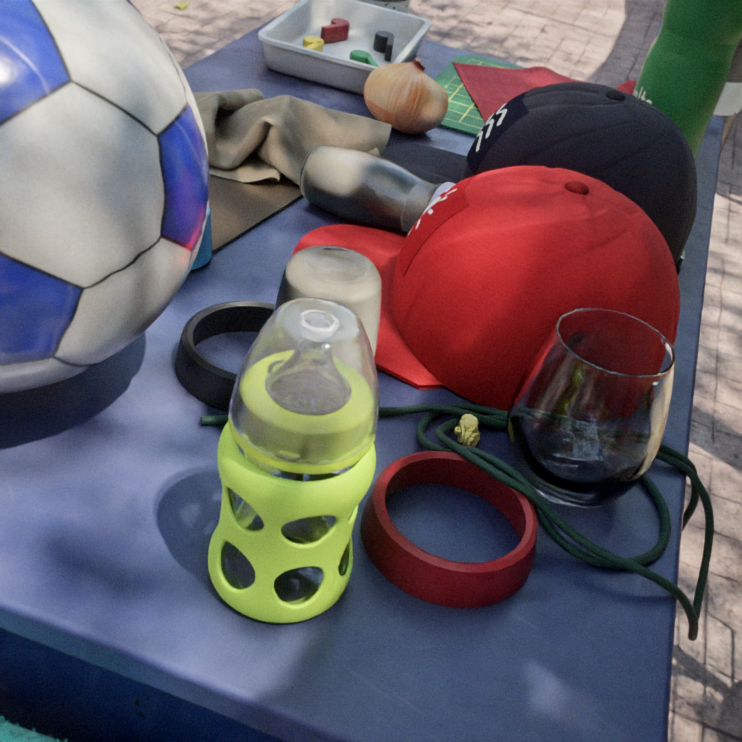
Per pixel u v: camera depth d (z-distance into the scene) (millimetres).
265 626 438
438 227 602
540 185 598
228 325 613
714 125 1105
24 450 503
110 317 442
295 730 407
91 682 473
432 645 446
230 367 589
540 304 564
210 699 415
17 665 485
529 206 581
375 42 1108
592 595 488
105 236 411
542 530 520
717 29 809
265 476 394
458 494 531
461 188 617
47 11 398
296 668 423
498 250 571
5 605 428
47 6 398
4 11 386
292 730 408
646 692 447
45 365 446
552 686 440
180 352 568
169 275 458
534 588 485
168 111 435
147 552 461
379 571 476
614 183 718
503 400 591
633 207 606
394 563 467
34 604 428
